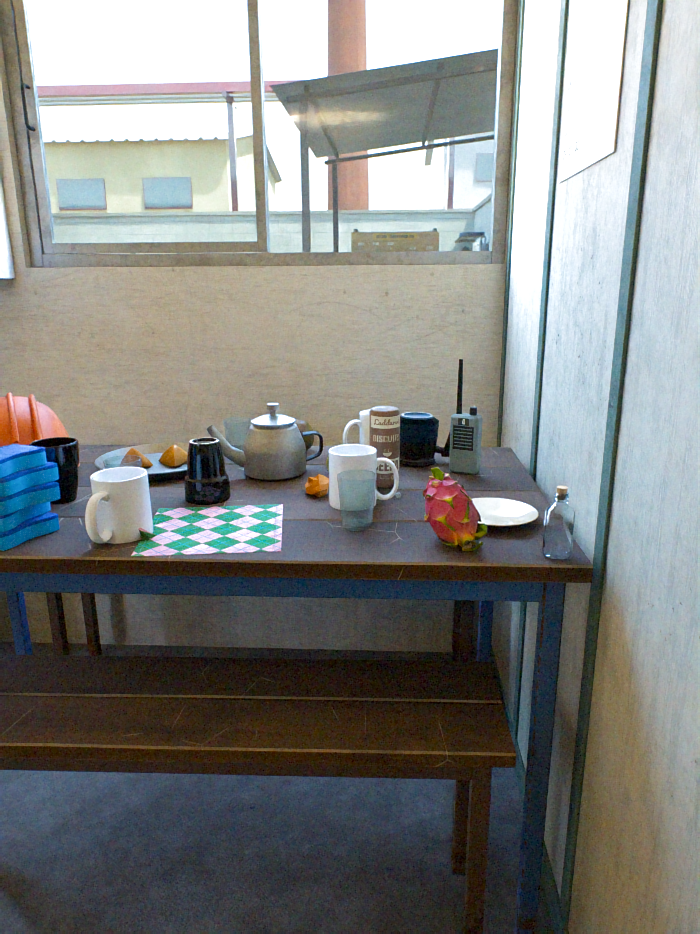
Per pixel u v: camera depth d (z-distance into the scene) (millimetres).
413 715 1095
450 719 1085
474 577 937
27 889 1297
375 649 2122
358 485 1134
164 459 1415
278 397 1921
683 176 712
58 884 1308
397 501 1194
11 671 1226
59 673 1219
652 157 798
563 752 1178
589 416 1042
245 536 1034
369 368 1884
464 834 1293
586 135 1058
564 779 1170
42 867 1346
